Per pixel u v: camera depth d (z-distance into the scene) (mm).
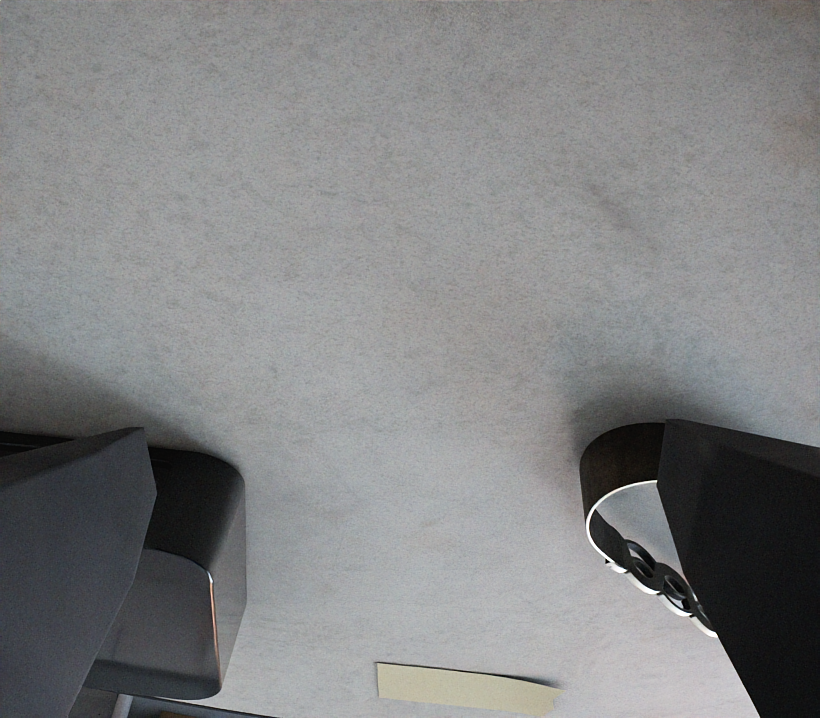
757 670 81
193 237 182
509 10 148
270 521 238
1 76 159
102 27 152
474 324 193
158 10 150
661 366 198
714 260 180
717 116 159
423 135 165
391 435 215
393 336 196
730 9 144
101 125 166
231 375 206
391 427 214
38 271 189
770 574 79
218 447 221
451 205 175
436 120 163
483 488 225
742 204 171
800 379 198
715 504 89
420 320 193
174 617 212
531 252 181
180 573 200
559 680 284
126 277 189
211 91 161
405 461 221
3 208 179
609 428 211
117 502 94
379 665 281
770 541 78
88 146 169
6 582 73
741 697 291
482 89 158
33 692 76
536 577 248
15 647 74
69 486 83
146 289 191
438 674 283
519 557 242
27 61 157
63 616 82
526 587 251
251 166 171
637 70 154
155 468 218
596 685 286
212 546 204
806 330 189
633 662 276
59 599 81
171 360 204
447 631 267
